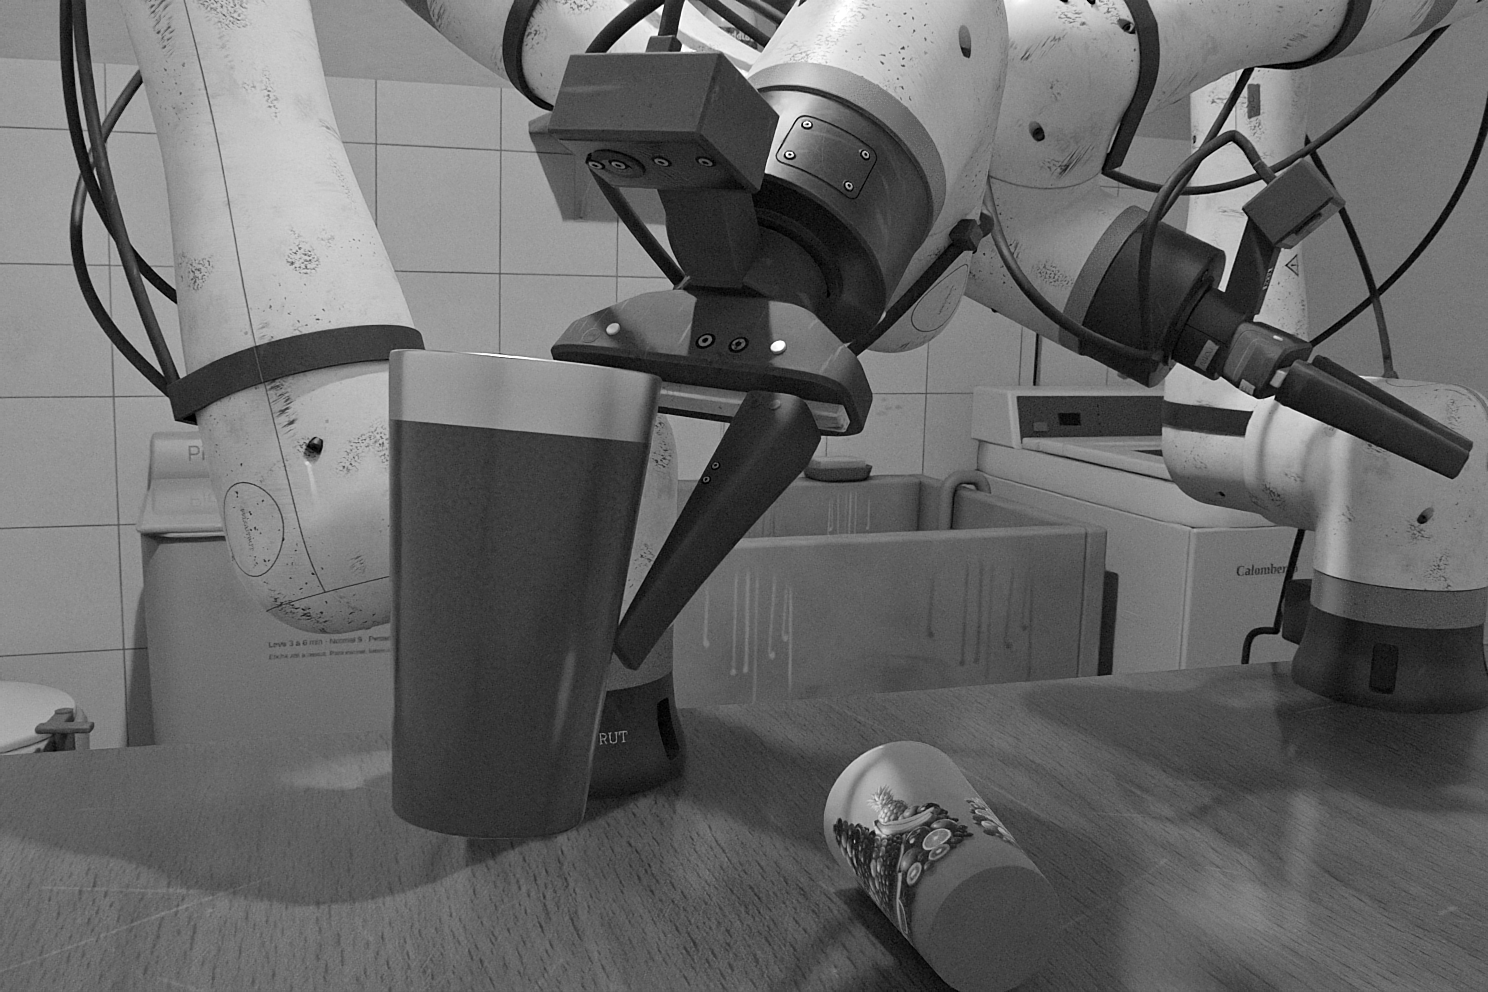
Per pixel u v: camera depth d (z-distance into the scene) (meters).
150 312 0.732
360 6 2.192
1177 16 0.859
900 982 0.643
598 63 0.496
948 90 0.592
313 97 0.753
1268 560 2.075
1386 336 1.241
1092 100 0.844
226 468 0.712
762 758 0.945
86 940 0.656
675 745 0.913
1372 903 0.736
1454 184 2.332
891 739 0.992
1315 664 1.135
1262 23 0.912
